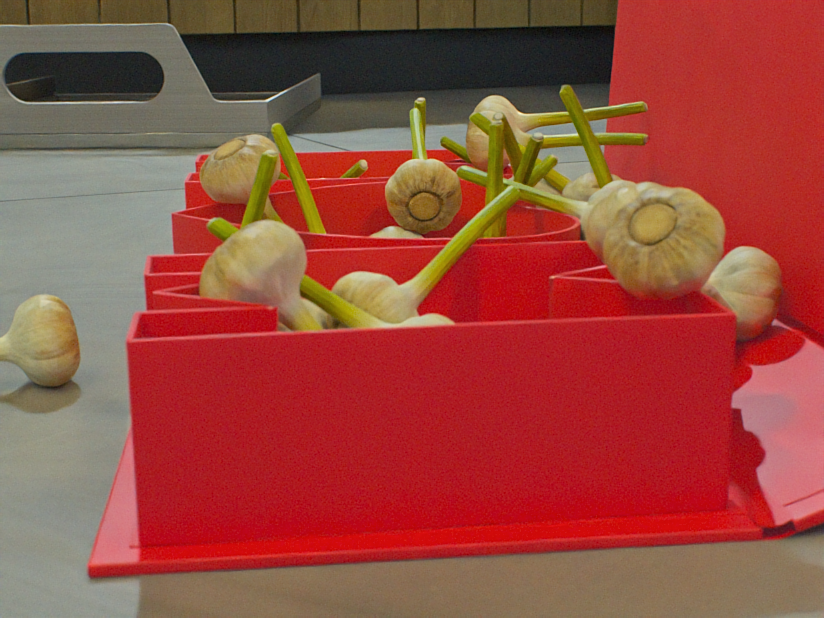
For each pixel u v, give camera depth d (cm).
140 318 38.1
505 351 36.6
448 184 61.7
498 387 36.8
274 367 35.8
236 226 52.8
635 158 73.5
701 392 37.6
